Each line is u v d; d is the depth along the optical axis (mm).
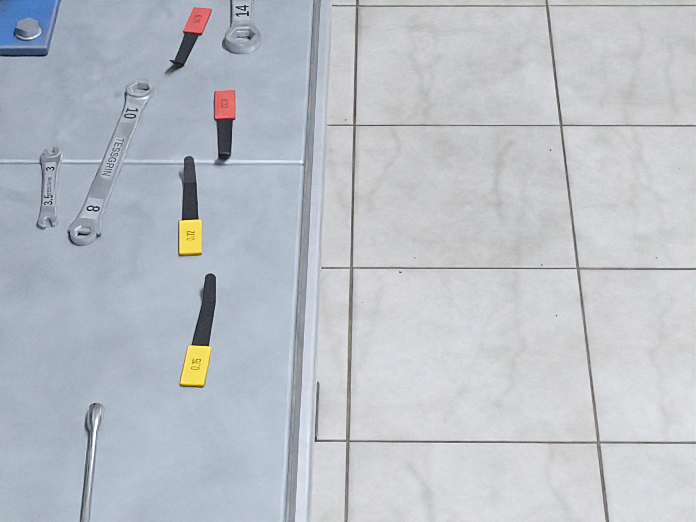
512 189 2363
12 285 945
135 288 942
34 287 944
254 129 1042
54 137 1039
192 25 1118
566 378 2104
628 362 2122
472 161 2408
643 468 1998
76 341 913
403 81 2544
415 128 2463
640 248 2273
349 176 2387
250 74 1083
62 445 860
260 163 1021
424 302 2204
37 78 1082
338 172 2394
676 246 2275
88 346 910
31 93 1071
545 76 2549
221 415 874
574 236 2294
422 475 1995
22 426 870
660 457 2010
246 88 1072
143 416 874
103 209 985
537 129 2458
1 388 889
